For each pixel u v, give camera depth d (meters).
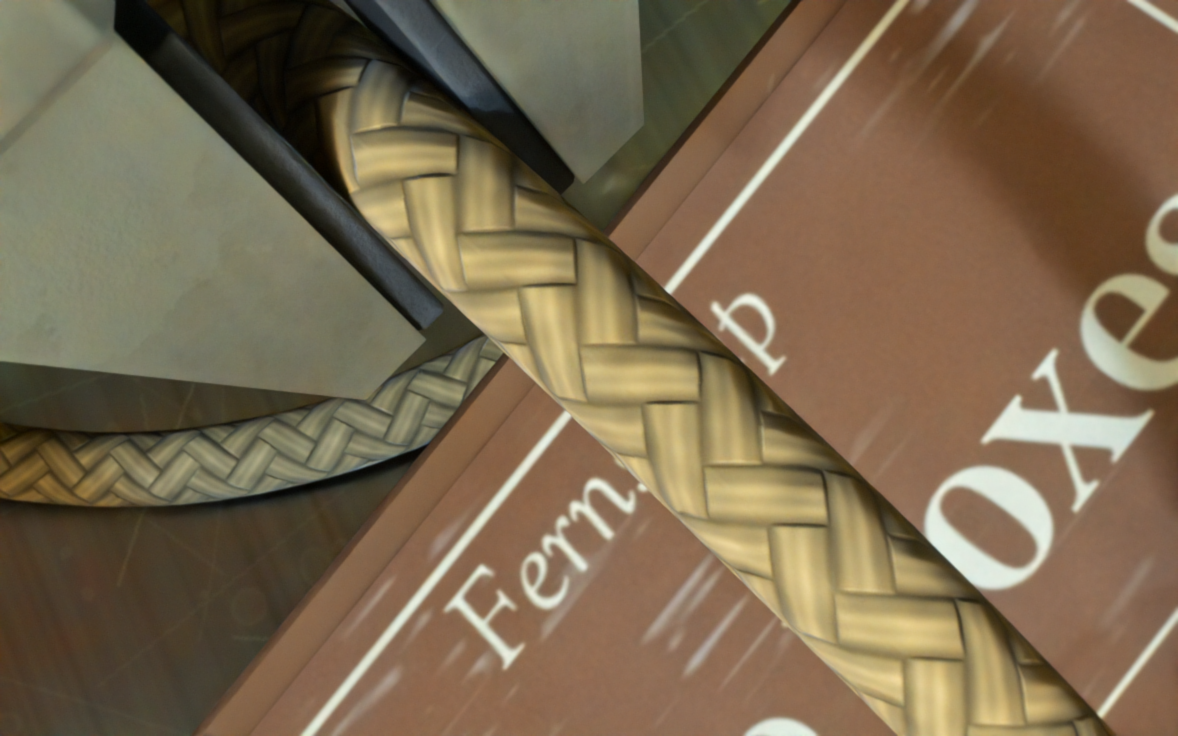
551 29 0.107
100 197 0.097
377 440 0.209
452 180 0.104
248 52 0.116
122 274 0.100
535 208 0.103
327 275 0.108
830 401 0.158
